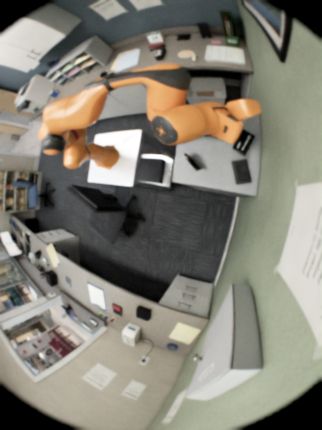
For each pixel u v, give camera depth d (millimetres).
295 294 171
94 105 299
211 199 1638
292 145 287
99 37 712
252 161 679
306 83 126
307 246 186
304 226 213
